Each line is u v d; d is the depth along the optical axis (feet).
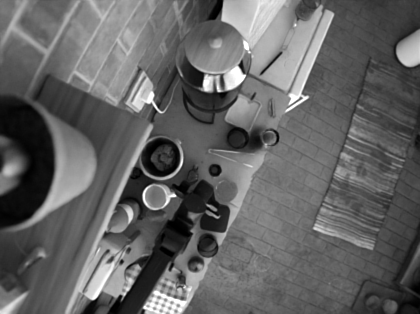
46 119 0.613
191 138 2.996
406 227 5.675
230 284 5.745
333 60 5.795
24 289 0.970
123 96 1.930
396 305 5.476
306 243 5.722
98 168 0.995
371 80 5.737
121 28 1.394
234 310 5.722
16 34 0.769
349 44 5.803
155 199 2.953
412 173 5.701
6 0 0.668
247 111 2.976
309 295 5.689
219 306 5.735
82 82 1.306
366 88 5.735
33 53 0.879
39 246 0.994
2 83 0.807
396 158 5.685
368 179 5.701
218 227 2.797
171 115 3.007
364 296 5.640
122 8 1.291
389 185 5.674
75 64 1.166
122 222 2.358
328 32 5.815
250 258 5.751
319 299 5.680
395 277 5.646
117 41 1.446
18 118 0.688
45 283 0.990
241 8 1.831
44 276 0.991
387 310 5.591
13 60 0.806
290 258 5.722
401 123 5.706
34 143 0.685
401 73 5.721
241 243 5.757
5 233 0.999
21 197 0.689
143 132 0.994
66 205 0.995
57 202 0.702
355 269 5.677
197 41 1.621
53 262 0.991
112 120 0.998
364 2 5.809
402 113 5.711
